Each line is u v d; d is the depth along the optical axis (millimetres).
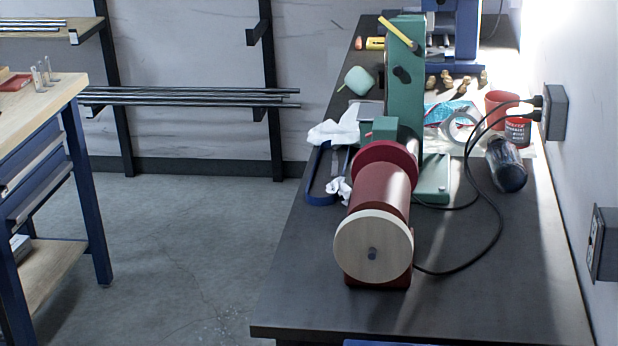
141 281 3102
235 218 3521
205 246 3317
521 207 1809
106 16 3556
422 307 1484
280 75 3601
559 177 1866
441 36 3034
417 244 1686
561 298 1489
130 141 3881
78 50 3706
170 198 3724
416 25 1785
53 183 2544
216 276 3108
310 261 1646
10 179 2297
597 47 1468
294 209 1851
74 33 3282
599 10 1460
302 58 3544
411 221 1775
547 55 2133
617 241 1182
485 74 2583
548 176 1941
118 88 3661
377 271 1422
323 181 1975
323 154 2119
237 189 3775
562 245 1656
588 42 1557
